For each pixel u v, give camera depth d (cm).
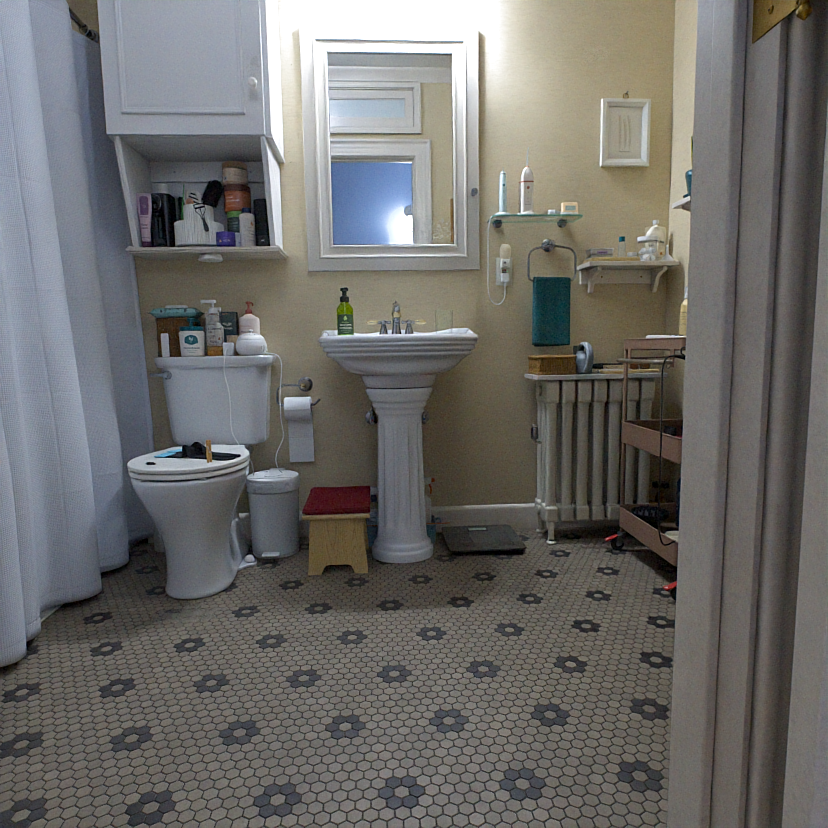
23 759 113.6
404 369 199.5
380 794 103.3
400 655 150.1
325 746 116.3
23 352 166.5
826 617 39.8
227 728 122.3
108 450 202.6
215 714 126.9
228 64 195.0
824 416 39.7
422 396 210.7
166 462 182.8
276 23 217.9
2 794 104.6
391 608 177.3
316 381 240.0
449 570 206.8
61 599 177.8
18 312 165.3
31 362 168.0
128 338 228.8
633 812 98.2
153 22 192.0
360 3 224.3
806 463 41.8
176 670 144.7
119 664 148.0
